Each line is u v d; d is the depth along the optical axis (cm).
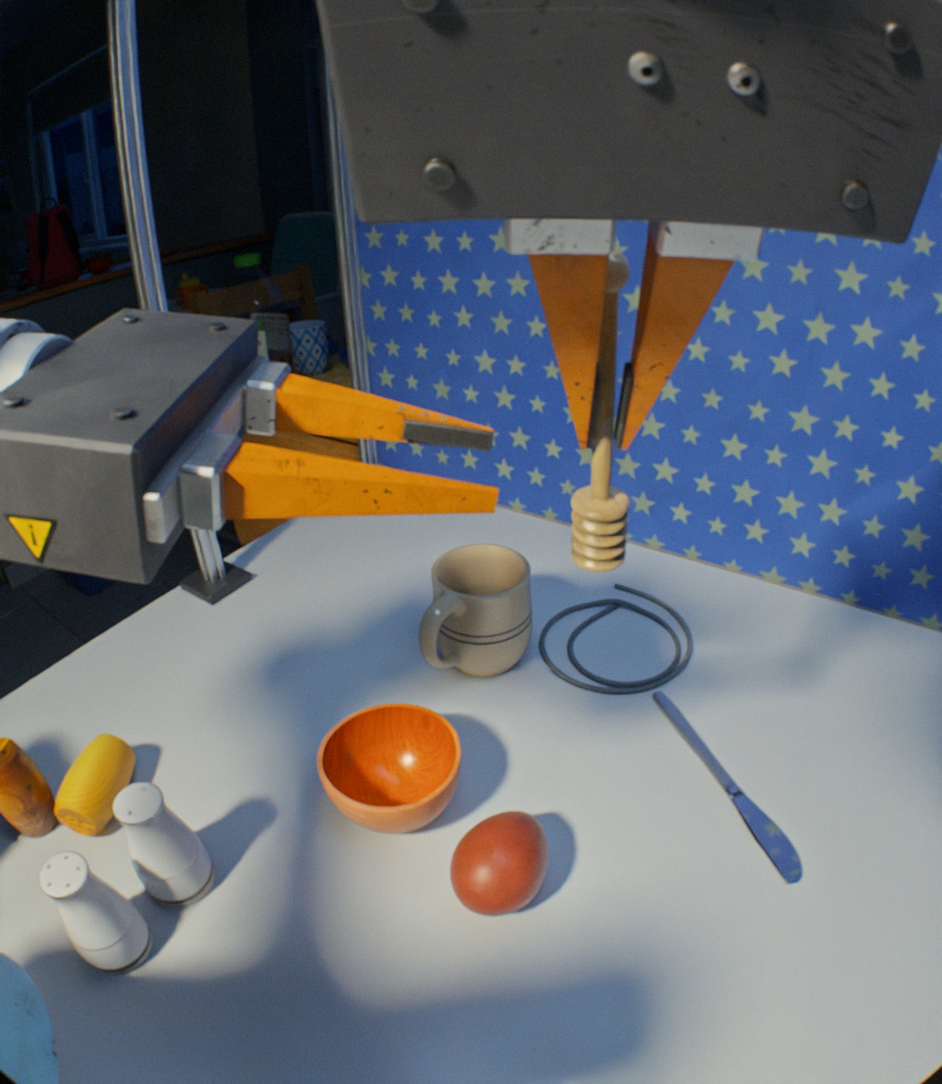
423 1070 31.6
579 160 11.8
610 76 10.3
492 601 55.4
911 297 50.9
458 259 75.5
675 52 9.7
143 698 59.1
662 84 10.3
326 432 24.5
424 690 59.7
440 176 12.1
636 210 12.7
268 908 41.1
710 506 71.8
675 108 10.7
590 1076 30.7
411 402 89.2
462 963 37.8
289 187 248.0
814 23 8.8
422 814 42.8
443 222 74.3
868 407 57.5
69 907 32.5
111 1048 30.8
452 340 81.1
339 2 9.2
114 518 17.0
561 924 39.9
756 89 10.1
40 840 44.4
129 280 216.8
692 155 11.5
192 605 71.9
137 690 60.0
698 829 45.5
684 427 69.5
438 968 37.5
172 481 17.7
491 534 82.7
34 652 178.3
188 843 40.3
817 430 61.5
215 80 242.9
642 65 9.9
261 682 61.1
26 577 211.1
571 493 81.4
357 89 10.7
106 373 19.6
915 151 10.5
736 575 72.9
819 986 33.4
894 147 10.5
